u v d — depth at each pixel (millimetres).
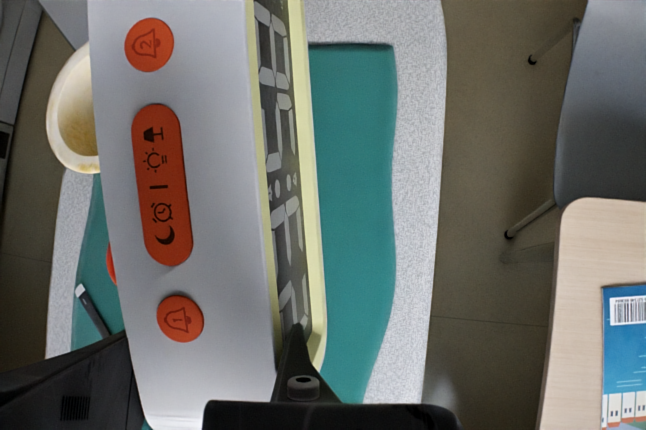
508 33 1227
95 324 416
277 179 145
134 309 122
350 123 386
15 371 88
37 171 1557
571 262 461
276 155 145
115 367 116
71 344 427
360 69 389
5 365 1513
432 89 374
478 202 1201
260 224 115
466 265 1191
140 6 107
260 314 119
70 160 355
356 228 375
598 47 751
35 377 86
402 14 387
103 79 111
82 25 1132
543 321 1130
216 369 123
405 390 354
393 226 369
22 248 1539
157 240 117
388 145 376
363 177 378
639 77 731
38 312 1492
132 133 112
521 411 1117
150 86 110
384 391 357
